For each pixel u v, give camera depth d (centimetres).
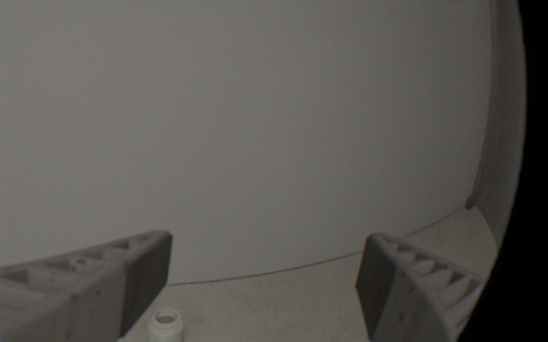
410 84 50.8
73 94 61.0
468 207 48.8
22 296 6.1
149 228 64.4
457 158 50.4
